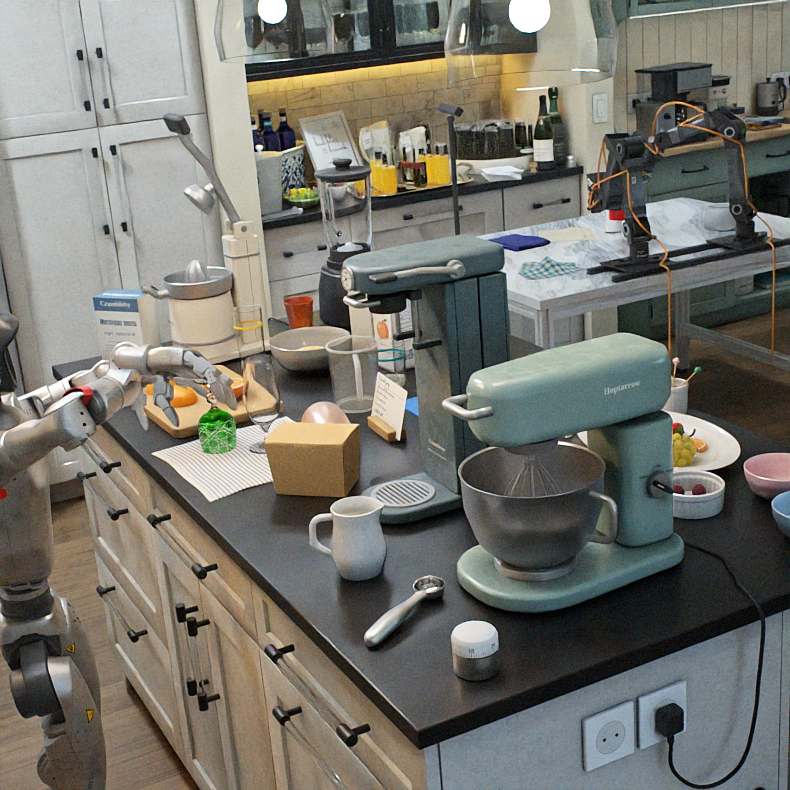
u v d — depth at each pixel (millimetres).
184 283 3133
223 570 2332
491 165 5322
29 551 2204
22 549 2199
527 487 1999
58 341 4524
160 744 3224
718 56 6286
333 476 2285
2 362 2138
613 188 4353
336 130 5308
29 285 4426
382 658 1769
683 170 5795
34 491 2177
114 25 4335
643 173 4594
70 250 4461
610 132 5333
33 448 1993
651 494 1915
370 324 3085
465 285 2101
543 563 1850
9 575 2230
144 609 2969
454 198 4454
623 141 4181
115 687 3496
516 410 1779
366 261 2070
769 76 6469
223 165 4584
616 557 1927
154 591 2836
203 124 4561
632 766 1842
